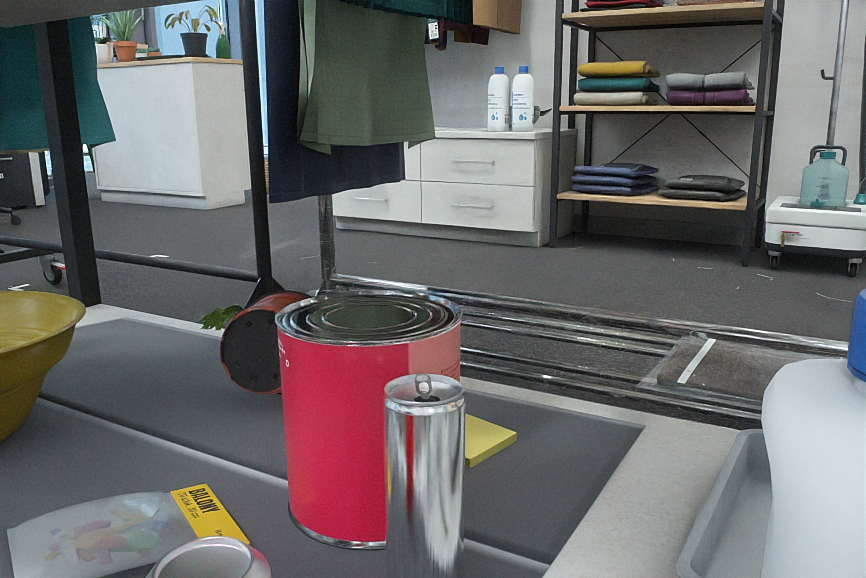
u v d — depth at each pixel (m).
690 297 2.158
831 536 0.196
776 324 1.887
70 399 0.883
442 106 3.478
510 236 2.984
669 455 0.731
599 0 2.713
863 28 2.545
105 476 0.696
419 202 3.091
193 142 4.012
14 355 0.679
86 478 0.693
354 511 0.570
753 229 2.891
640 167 2.906
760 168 2.832
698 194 2.610
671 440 0.764
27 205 4.420
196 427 0.804
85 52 1.958
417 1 1.325
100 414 0.839
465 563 0.561
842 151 2.672
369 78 1.381
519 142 2.799
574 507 0.638
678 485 0.673
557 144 2.795
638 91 2.662
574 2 3.032
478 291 2.251
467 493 0.663
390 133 1.491
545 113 3.099
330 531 0.581
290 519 0.623
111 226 3.570
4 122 1.803
